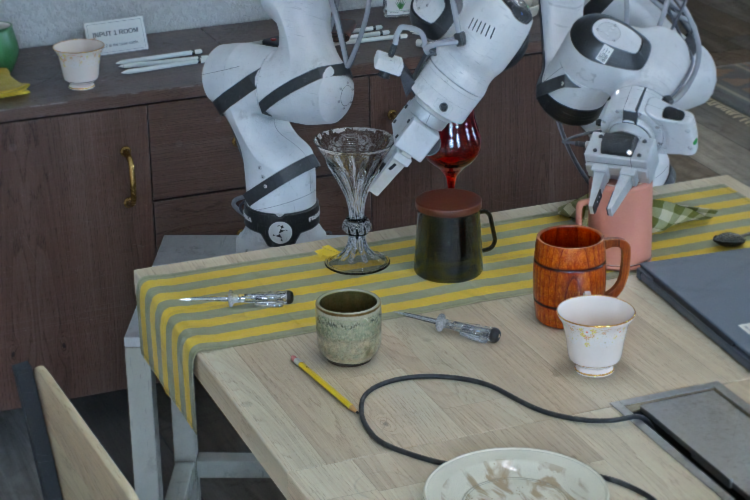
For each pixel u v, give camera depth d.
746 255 2.601
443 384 2.299
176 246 3.236
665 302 2.516
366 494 2.052
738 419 2.202
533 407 2.227
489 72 2.519
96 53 3.486
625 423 2.196
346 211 3.744
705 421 2.199
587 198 2.588
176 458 3.405
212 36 3.843
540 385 2.291
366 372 2.333
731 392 2.262
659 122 2.573
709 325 2.398
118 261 3.600
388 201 3.771
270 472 2.163
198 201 3.619
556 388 2.283
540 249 2.420
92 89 3.519
